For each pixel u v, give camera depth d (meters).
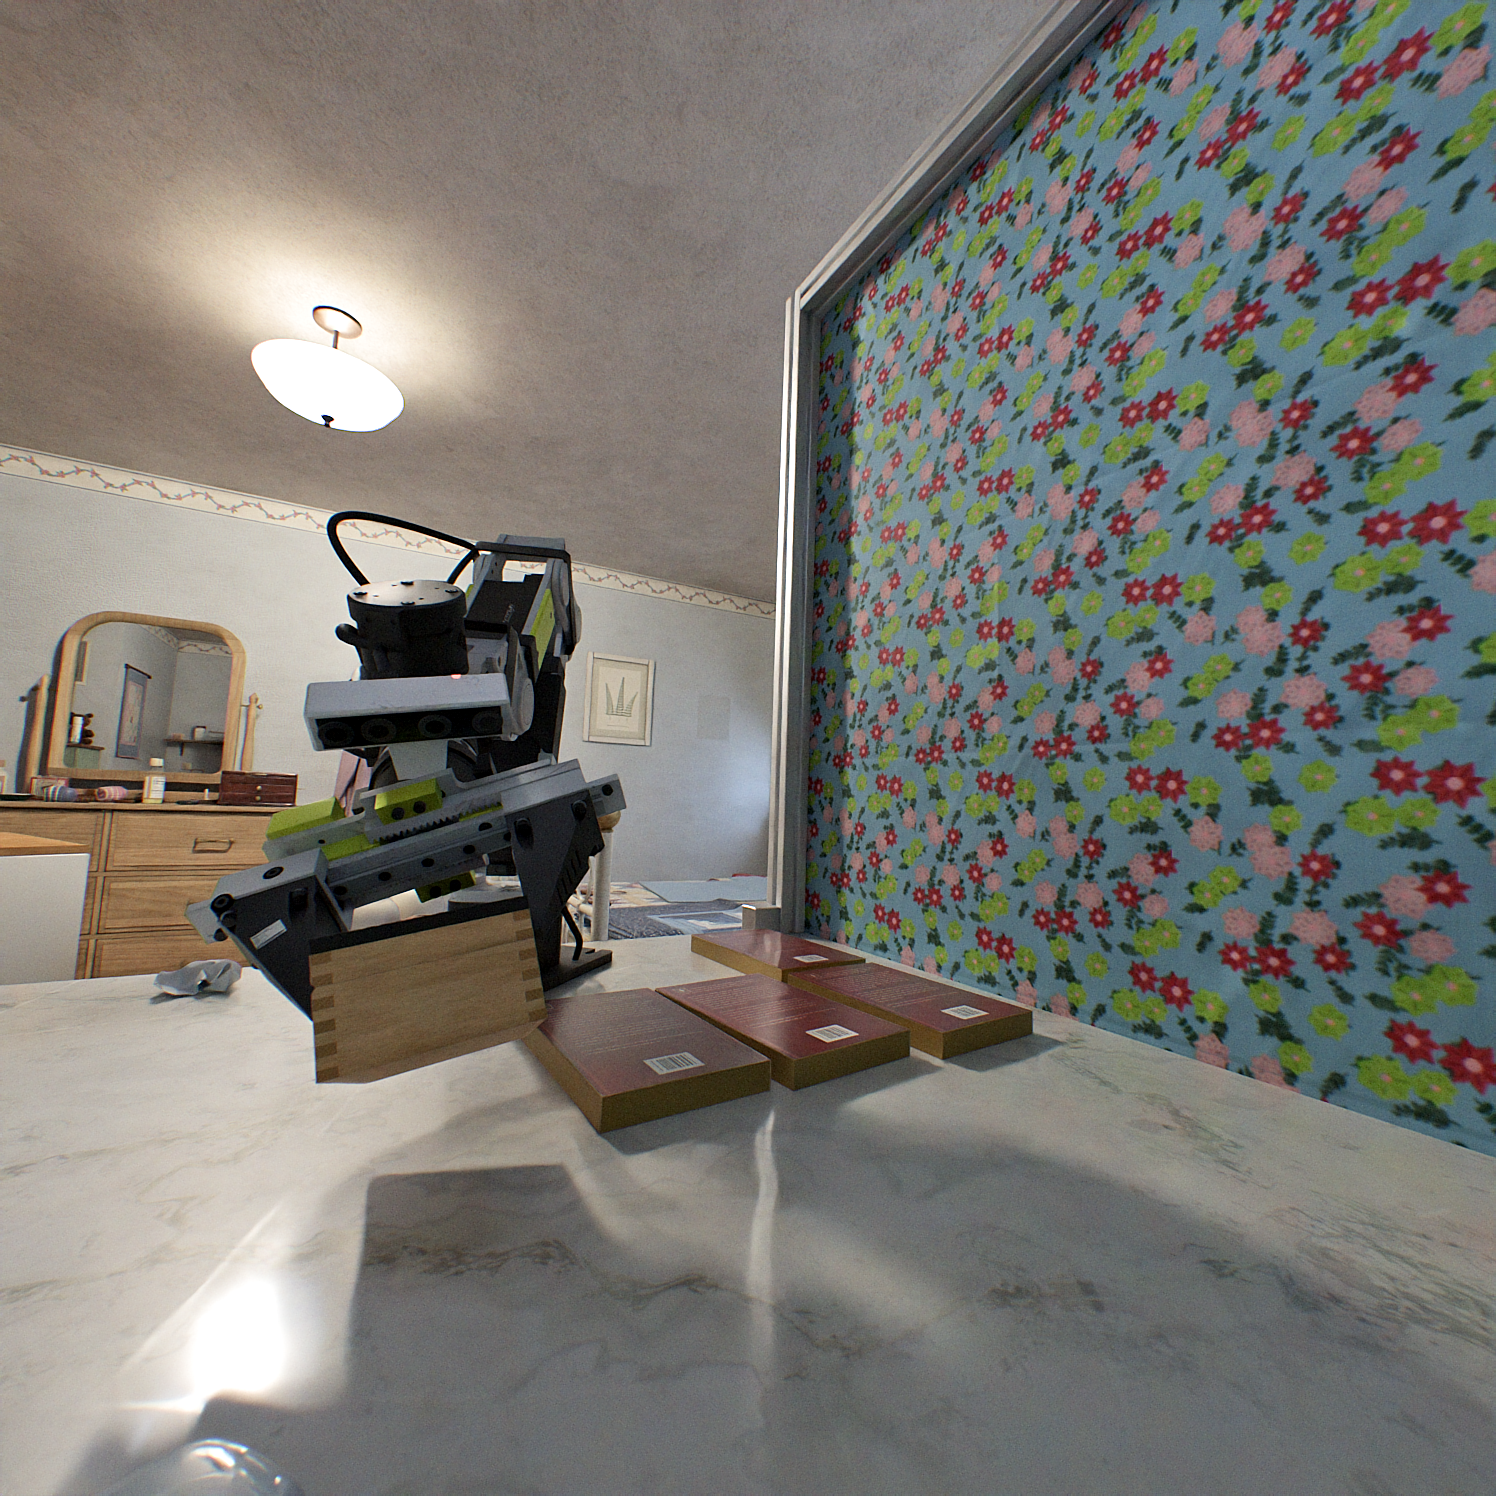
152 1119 0.347
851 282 0.932
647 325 1.990
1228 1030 0.470
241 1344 0.210
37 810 2.478
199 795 3.003
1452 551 0.390
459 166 1.506
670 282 1.821
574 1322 0.223
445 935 0.263
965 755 0.697
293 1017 0.508
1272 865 0.455
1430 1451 0.188
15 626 2.815
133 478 3.033
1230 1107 0.408
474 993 0.258
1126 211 0.587
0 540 2.810
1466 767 0.378
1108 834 0.557
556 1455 0.178
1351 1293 0.250
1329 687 0.436
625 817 4.049
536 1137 0.343
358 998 0.244
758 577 4.178
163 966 2.618
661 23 1.214
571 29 1.229
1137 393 0.565
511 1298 0.233
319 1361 0.205
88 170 1.548
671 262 1.753
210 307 1.979
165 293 1.929
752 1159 0.329
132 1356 0.204
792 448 0.973
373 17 1.221
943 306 0.778
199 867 2.694
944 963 0.699
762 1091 0.405
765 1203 0.293
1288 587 0.460
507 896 0.611
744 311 1.919
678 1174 0.314
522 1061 0.440
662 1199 0.294
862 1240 0.271
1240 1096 0.425
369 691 0.324
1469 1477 0.181
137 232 1.718
